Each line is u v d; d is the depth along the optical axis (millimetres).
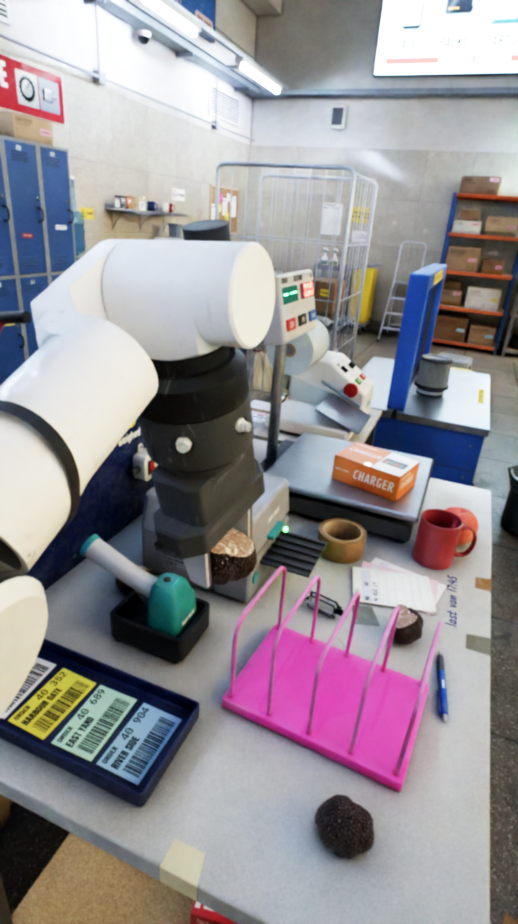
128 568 800
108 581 943
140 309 336
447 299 7027
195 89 6050
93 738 653
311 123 7207
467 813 605
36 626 200
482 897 528
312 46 6868
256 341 345
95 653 787
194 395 355
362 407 1747
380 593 959
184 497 408
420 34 6349
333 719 689
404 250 7357
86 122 4630
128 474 1074
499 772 1513
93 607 878
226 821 579
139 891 1017
